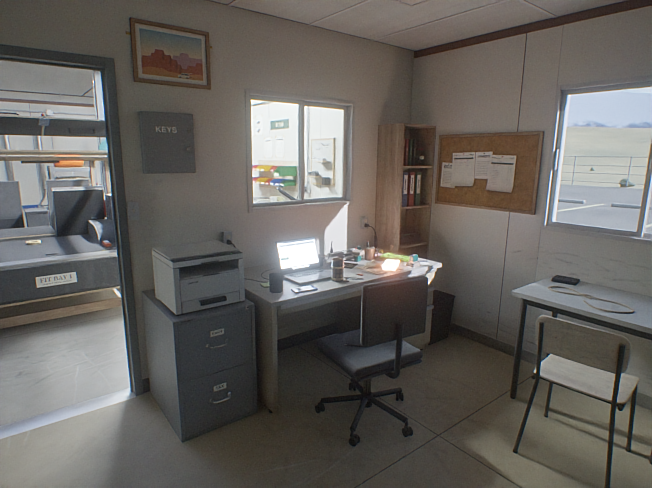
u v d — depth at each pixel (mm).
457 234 3588
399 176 3477
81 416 2469
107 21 2251
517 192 3102
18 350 3291
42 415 2462
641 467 2093
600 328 2769
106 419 2446
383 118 3630
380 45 3469
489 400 2689
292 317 3302
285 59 2953
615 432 2370
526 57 2946
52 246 4055
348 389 2807
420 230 3879
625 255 2604
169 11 2434
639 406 2623
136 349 2642
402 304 2153
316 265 2953
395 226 3580
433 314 3418
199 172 2712
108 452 2171
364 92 3449
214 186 2791
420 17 2825
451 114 3493
